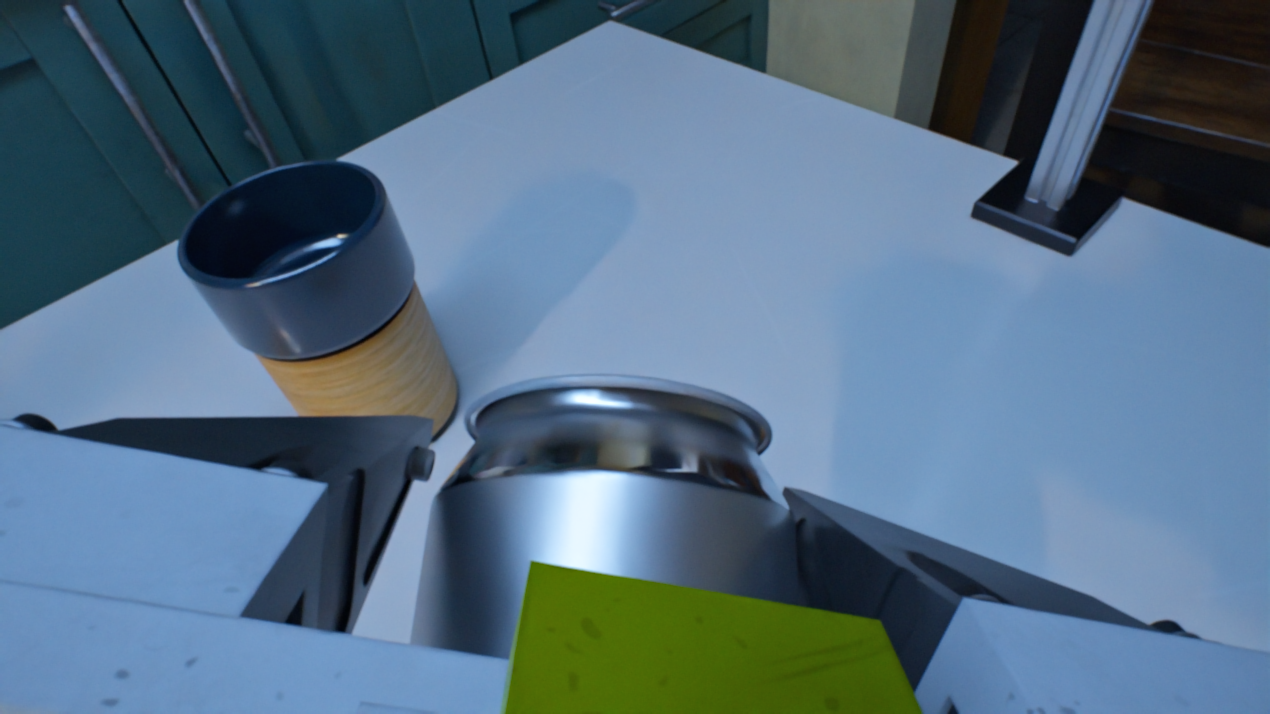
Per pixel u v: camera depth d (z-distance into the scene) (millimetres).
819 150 498
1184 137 982
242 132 653
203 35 559
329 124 714
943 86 1221
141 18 562
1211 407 329
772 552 113
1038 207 416
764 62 1150
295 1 640
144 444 81
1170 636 85
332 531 82
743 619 54
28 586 55
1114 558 288
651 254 442
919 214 441
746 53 1120
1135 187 1522
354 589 100
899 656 95
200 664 52
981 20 1201
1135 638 83
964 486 316
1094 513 301
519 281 438
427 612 111
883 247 425
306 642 56
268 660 54
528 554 103
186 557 62
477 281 442
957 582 102
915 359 366
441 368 352
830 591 117
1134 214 421
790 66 1132
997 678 75
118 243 633
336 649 56
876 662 53
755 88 563
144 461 72
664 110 555
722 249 439
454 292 438
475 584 105
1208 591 276
